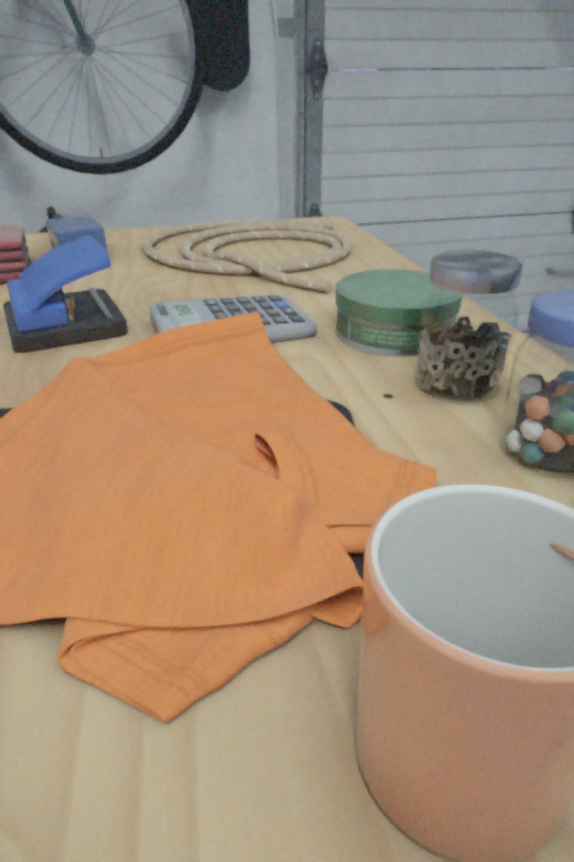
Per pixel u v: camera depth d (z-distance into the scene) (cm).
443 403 46.5
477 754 16.3
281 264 75.4
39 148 180.9
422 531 21.3
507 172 247.2
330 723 23.8
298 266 76.0
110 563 28.9
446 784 17.5
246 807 21.1
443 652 15.2
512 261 43.3
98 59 202.0
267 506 29.6
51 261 59.0
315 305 65.8
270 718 24.0
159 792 21.6
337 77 215.7
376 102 222.8
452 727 16.2
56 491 34.0
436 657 15.4
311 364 52.7
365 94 220.6
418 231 251.0
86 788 21.7
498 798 17.2
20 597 28.5
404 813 19.5
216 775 22.1
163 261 78.8
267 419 43.5
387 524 19.4
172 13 200.4
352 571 28.1
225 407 45.0
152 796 21.5
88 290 65.2
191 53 178.3
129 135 215.1
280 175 233.4
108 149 215.8
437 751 17.0
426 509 20.9
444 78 224.0
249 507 30.0
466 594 23.2
